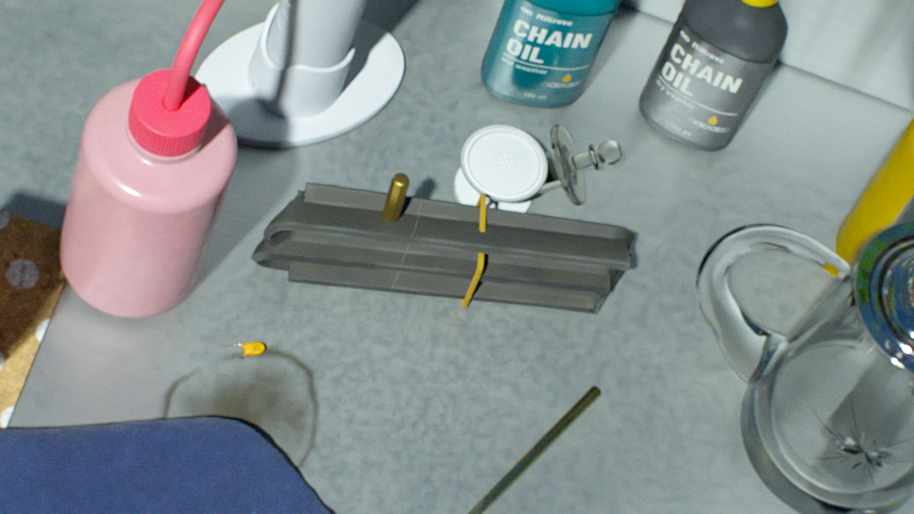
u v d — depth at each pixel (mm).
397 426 1026
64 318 1021
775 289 1092
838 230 1104
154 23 1098
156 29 1096
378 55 1105
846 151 1134
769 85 1144
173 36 1096
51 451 974
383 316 1049
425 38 1120
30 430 980
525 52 1071
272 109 1080
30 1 1091
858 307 937
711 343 1073
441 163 1090
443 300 1058
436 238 1020
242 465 992
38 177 1050
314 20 1024
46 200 1045
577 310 1064
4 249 1028
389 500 1009
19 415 997
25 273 1025
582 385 1051
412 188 1082
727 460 1047
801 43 1132
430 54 1117
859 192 1125
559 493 1025
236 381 1022
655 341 1068
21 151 1054
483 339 1053
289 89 1064
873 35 1111
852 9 1099
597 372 1055
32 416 997
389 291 1052
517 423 1037
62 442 978
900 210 1034
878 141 1141
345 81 1095
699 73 1067
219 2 898
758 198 1113
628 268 1032
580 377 1053
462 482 1019
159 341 1024
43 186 1048
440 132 1098
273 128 1077
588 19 1045
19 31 1083
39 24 1086
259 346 1027
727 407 1059
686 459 1043
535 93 1099
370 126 1093
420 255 1038
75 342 1017
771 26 1035
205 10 894
